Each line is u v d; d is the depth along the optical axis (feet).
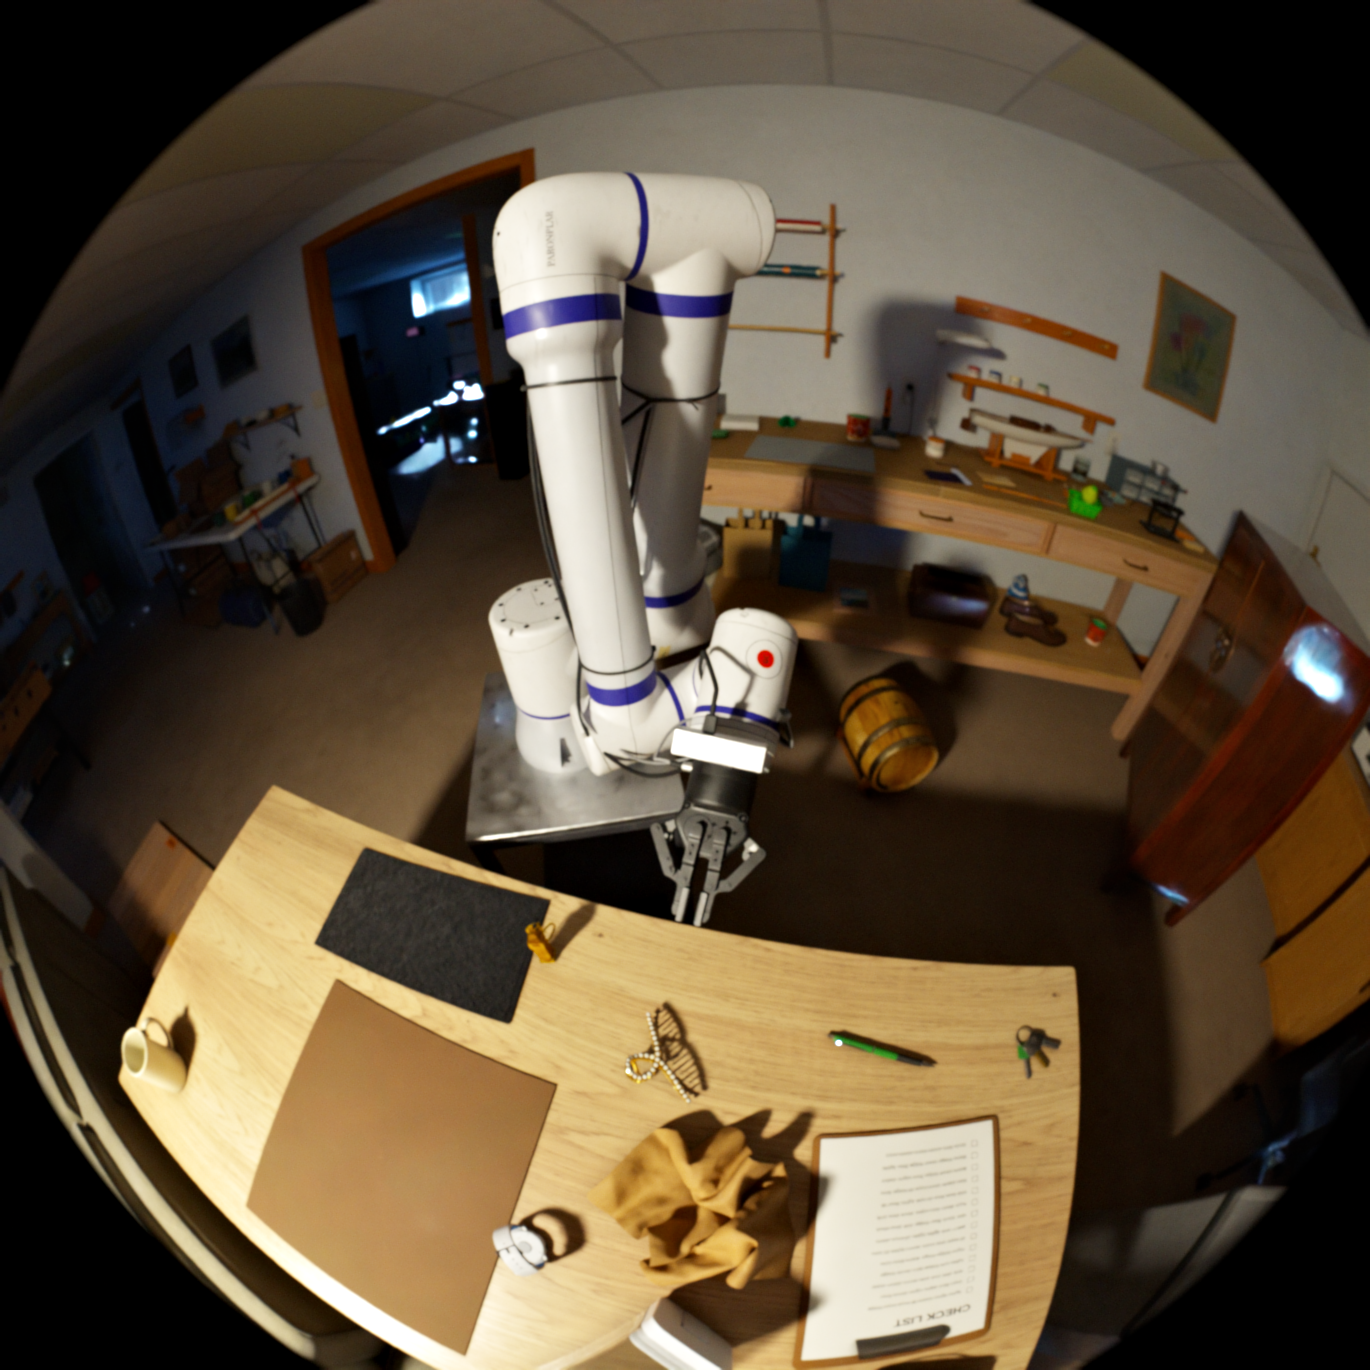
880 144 3.451
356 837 2.379
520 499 11.977
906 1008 1.784
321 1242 0.855
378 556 9.420
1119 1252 1.123
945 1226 1.078
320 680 7.181
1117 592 6.124
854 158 3.678
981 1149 1.286
